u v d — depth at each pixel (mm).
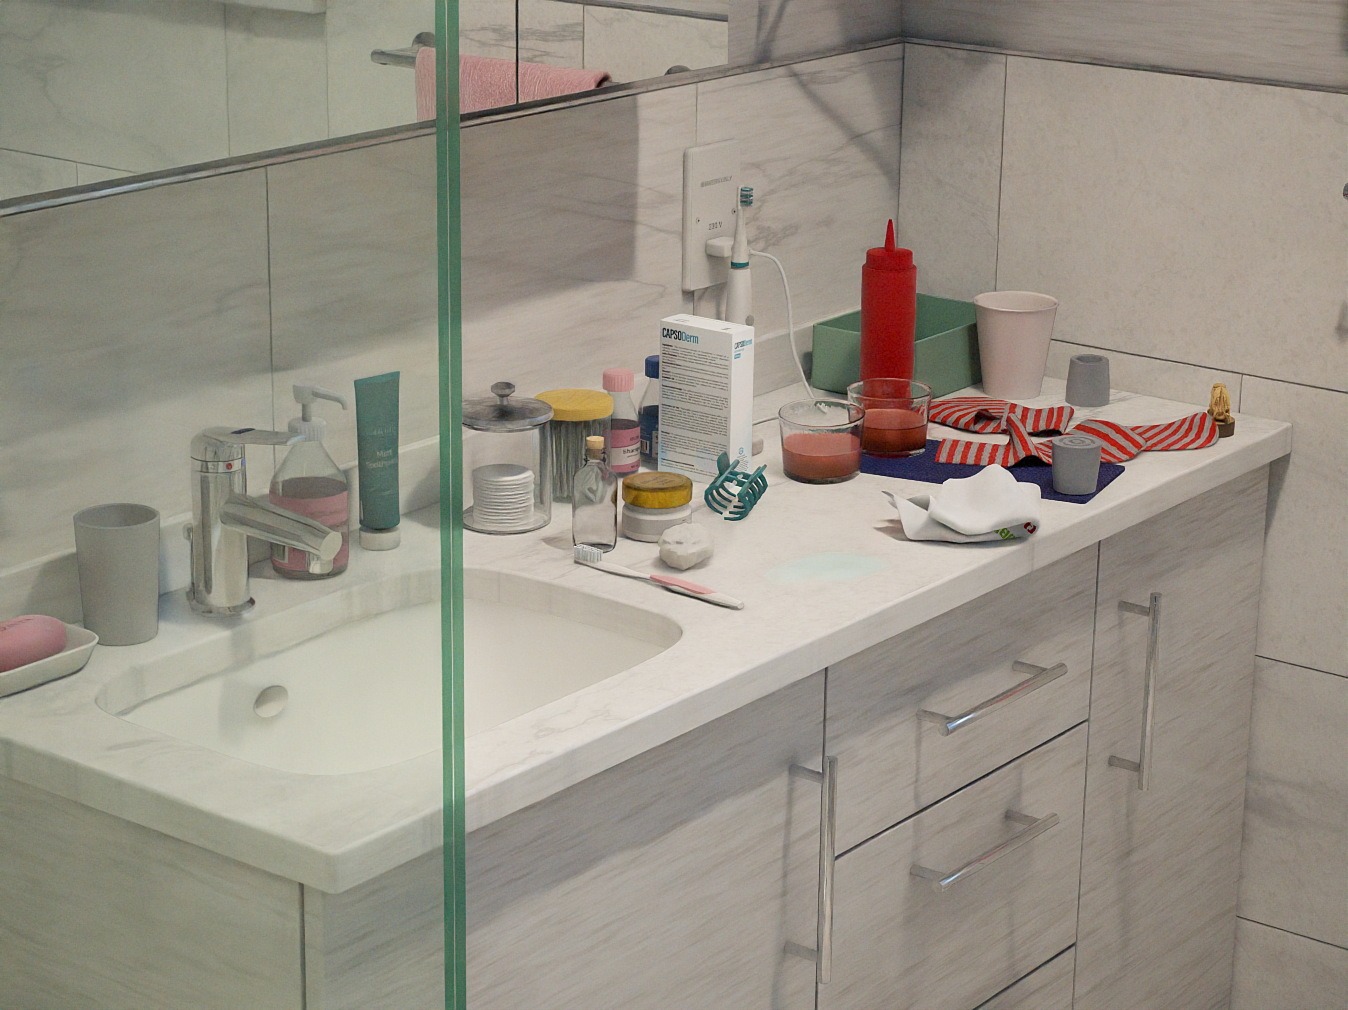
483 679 2604
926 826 2664
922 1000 2719
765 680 2374
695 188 2992
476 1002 2187
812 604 2500
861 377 3032
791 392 3158
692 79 2968
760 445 2926
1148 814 3017
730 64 3032
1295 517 3095
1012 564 2656
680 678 2326
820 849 2532
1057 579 2770
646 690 2300
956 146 3246
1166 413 3096
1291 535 3103
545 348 2866
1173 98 3072
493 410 2654
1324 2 2958
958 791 2702
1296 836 3181
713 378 2798
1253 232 3050
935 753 2652
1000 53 3188
